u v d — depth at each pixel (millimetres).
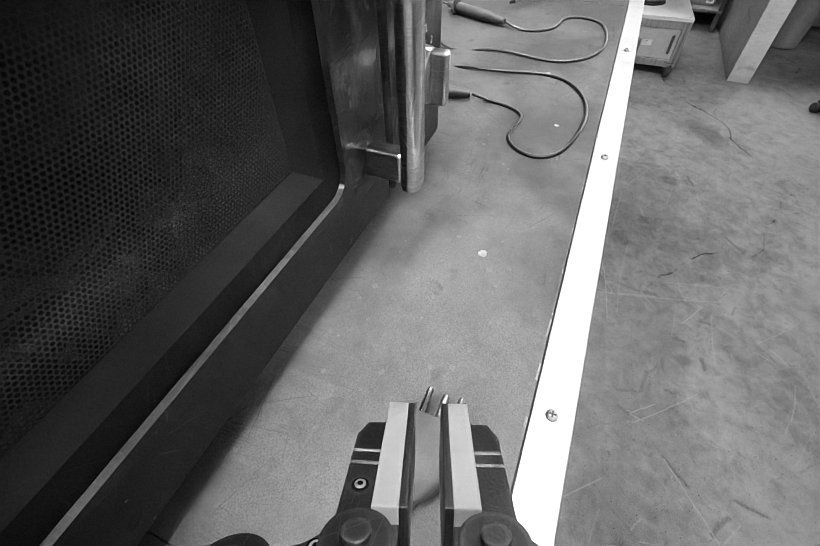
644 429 1158
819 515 1021
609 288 1486
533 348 272
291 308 247
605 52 583
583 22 658
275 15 186
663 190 1852
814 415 1185
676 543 982
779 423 1170
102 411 155
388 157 276
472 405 247
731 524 1008
